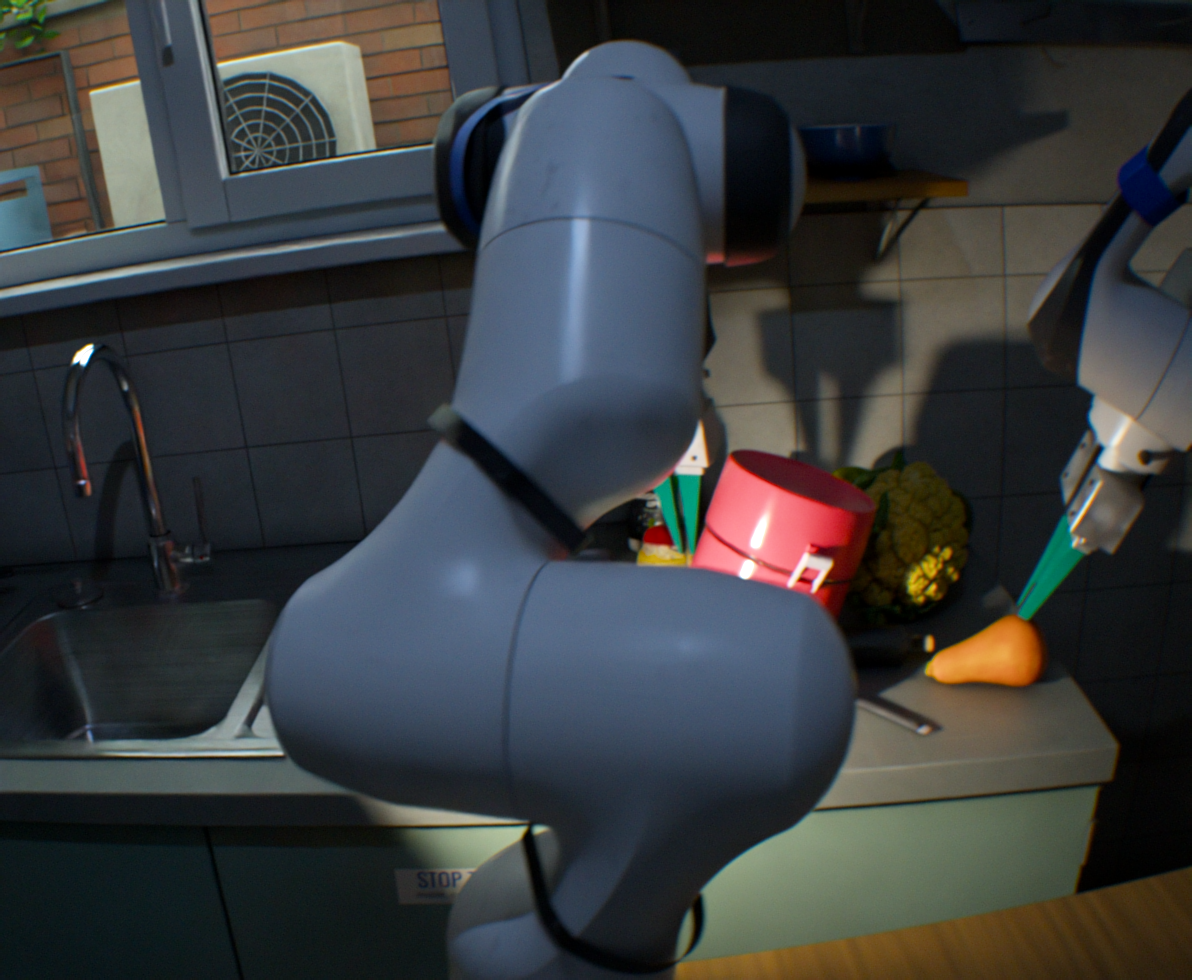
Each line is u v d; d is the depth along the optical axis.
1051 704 0.882
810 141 1.139
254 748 1.106
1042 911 0.676
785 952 0.720
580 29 1.270
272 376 1.539
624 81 0.494
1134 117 1.099
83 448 1.279
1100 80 1.097
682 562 1.250
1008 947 0.656
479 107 0.597
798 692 0.374
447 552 0.453
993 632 0.922
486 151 0.583
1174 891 0.643
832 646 0.389
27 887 1.182
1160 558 1.287
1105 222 0.621
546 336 0.455
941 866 0.904
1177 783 1.391
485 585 0.444
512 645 0.425
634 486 0.481
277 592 1.470
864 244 1.267
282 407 1.553
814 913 0.956
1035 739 0.842
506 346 0.467
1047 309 0.679
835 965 0.694
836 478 1.066
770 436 1.393
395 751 0.450
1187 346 0.611
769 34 1.209
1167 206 0.577
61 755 1.156
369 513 1.580
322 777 0.495
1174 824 1.415
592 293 0.453
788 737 0.374
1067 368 0.686
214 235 1.536
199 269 1.432
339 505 1.587
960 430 1.316
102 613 1.525
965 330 1.267
